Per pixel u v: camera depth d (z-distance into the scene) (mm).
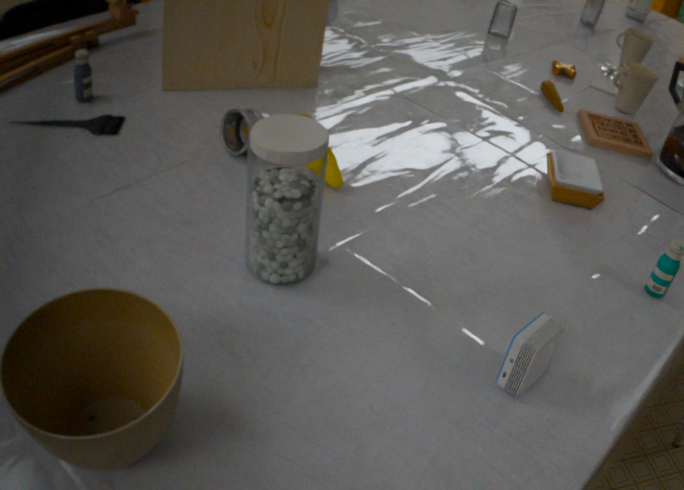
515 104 1404
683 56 2107
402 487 626
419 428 688
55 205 761
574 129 1390
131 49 1159
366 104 1214
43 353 514
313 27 1122
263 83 1155
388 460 645
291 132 688
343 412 674
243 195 899
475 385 758
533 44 1777
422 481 639
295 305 769
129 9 1160
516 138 1275
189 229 811
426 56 1487
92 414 558
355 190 986
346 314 783
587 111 1443
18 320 607
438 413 711
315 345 731
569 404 778
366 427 668
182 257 769
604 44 1989
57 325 525
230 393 644
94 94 995
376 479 624
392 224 947
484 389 758
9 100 910
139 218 796
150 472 544
